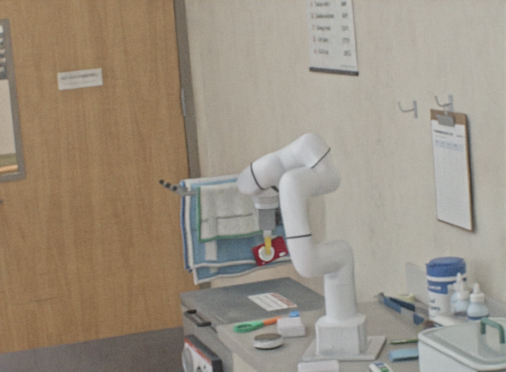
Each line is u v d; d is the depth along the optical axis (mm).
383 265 4346
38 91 6062
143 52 6181
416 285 4047
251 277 5888
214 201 4829
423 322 3511
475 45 3503
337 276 3511
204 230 4825
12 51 6006
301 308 4352
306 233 3434
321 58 4655
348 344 3490
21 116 6053
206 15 6060
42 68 6055
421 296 4020
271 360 3547
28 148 6079
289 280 4776
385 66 4116
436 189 3825
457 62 3622
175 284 6356
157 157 6259
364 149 4379
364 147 4377
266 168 3585
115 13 6122
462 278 3598
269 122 5344
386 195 4245
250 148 5649
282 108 5160
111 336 6295
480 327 2880
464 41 3563
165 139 6260
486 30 3430
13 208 6091
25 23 6008
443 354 2829
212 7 5945
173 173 6290
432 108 3820
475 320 3223
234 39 5673
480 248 3632
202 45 6194
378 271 4396
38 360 6205
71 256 6195
